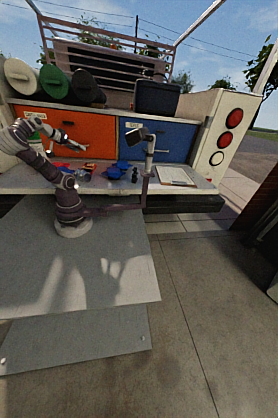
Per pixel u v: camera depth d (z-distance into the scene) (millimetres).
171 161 1124
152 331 848
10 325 804
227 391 690
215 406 650
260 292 1115
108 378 685
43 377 667
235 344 839
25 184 628
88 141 932
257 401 675
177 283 1105
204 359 773
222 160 1105
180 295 1034
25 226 637
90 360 727
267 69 816
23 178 671
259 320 955
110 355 740
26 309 391
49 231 628
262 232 1336
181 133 1001
